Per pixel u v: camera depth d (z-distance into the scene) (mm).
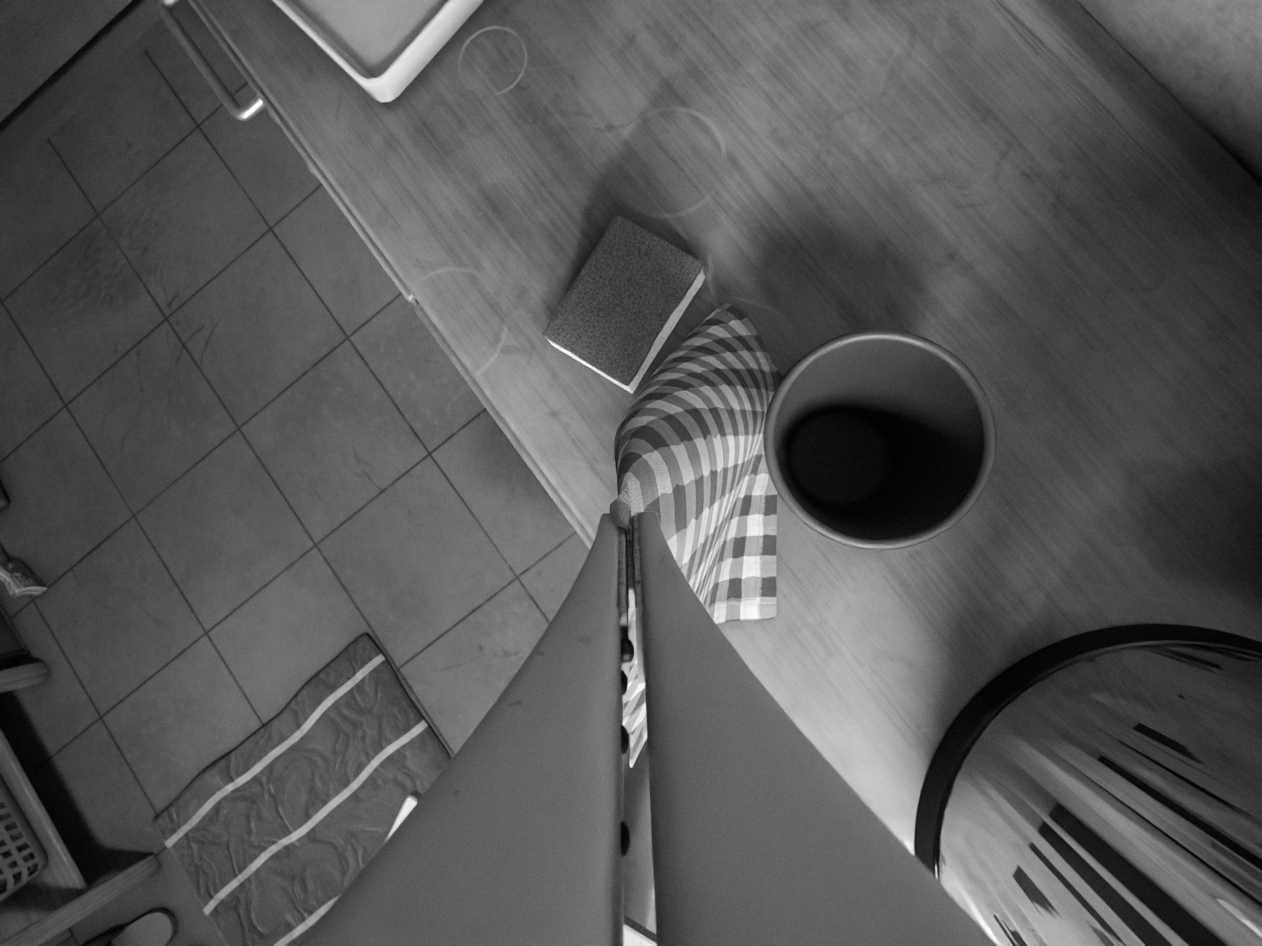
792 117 384
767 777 65
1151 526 343
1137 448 346
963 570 356
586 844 59
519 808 63
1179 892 190
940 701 354
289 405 1375
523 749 70
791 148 383
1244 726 226
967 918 52
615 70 402
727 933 51
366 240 438
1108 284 353
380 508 1330
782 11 389
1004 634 351
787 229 381
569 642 88
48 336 1475
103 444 1438
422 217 416
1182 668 284
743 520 357
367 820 1289
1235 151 352
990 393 359
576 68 406
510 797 64
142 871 1320
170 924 1330
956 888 307
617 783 70
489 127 413
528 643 1268
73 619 1424
